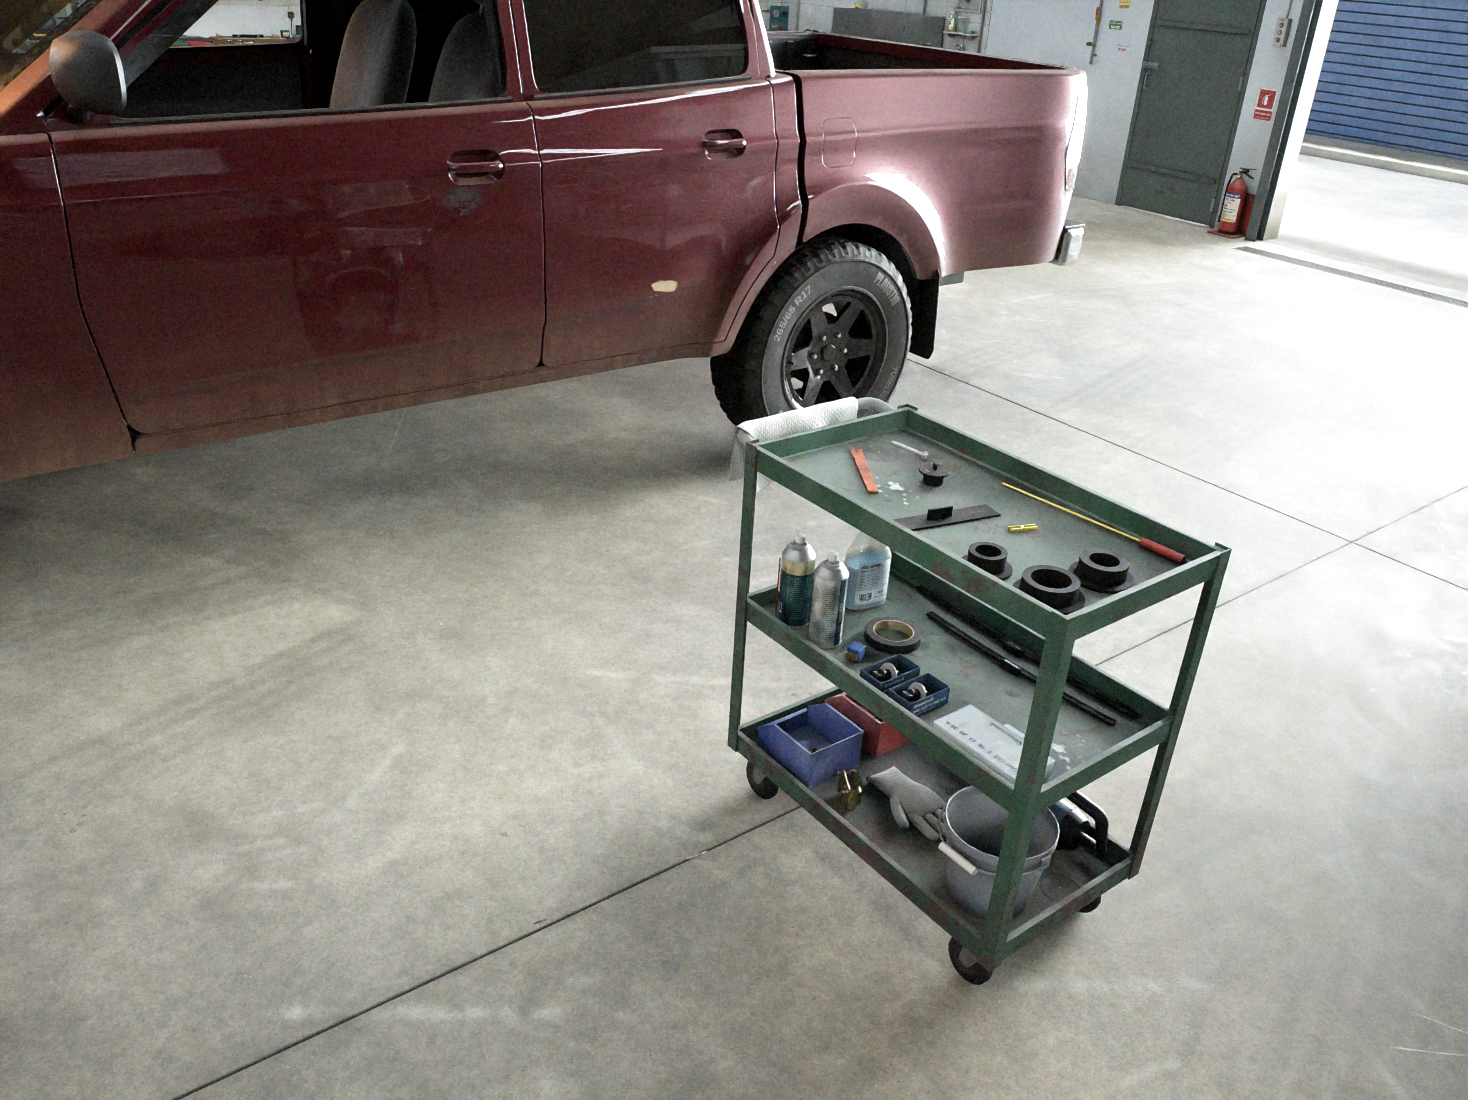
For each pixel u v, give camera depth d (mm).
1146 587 1733
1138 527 1970
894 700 2028
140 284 2587
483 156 2973
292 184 2684
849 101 3657
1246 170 8085
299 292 2796
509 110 2978
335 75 4044
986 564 1798
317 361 2894
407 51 3746
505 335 3184
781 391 3917
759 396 3860
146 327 2633
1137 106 8762
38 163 2399
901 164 3886
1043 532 1966
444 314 3040
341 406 3020
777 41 5265
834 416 2327
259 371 2823
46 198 2416
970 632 2289
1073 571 1832
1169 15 8375
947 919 2007
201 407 2799
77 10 2518
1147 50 8582
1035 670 2179
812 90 3551
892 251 4157
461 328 3085
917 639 2217
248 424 2896
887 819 2268
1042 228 4407
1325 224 8977
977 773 1854
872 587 2326
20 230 2409
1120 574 1788
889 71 3768
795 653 2181
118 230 2517
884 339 4128
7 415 2553
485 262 3046
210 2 2544
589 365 3437
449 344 3093
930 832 2211
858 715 2455
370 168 2786
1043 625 1663
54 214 2431
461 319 3074
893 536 1877
